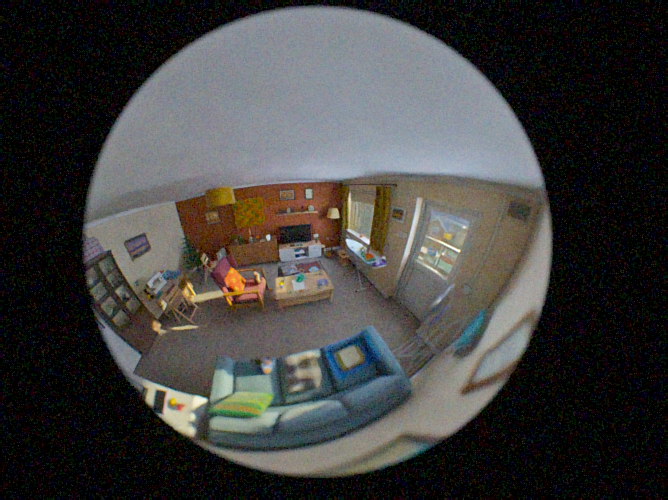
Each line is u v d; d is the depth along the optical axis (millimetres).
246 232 3332
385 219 2020
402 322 1688
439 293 1312
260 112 290
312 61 111
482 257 647
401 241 1836
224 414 257
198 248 2990
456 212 1023
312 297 2260
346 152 839
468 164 410
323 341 1567
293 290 2062
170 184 781
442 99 120
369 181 2380
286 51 79
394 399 410
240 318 1832
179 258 2373
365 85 174
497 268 478
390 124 351
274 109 288
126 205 552
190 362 842
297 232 3561
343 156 960
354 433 244
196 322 1507
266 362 877
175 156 355
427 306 1513
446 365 454
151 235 1445
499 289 428
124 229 735
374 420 325
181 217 2464
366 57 87
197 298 2039
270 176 2079
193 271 2911
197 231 2805
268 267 3419
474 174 500
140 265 1080
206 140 359
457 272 1024
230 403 359
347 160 1095
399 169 1177
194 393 487
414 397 357
